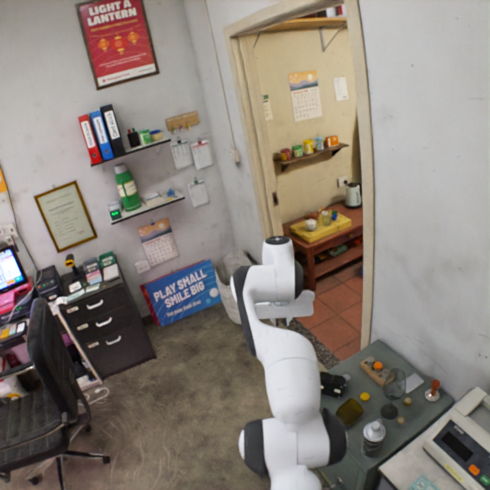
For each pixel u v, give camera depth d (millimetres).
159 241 2711
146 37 2061
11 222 2150
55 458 1697
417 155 946
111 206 2356
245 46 1730
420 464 829
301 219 3139
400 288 1243
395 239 1181
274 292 825
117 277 2225
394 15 787
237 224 2788
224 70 1927
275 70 2554
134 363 2501
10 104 1858
